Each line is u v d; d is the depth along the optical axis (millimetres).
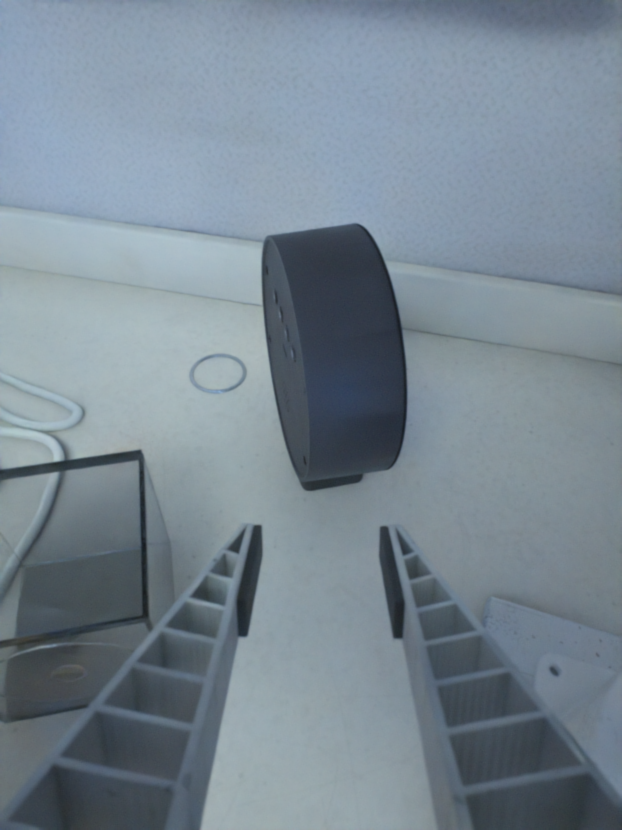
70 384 394
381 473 350
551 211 362
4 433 358
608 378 408
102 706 87
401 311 426
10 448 357
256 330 434
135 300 455
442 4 298
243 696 265
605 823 73
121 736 87
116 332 430
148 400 385
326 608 293
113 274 462
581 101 315
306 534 321
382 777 244
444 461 356
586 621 291
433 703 88
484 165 351
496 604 286
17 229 451
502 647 272
